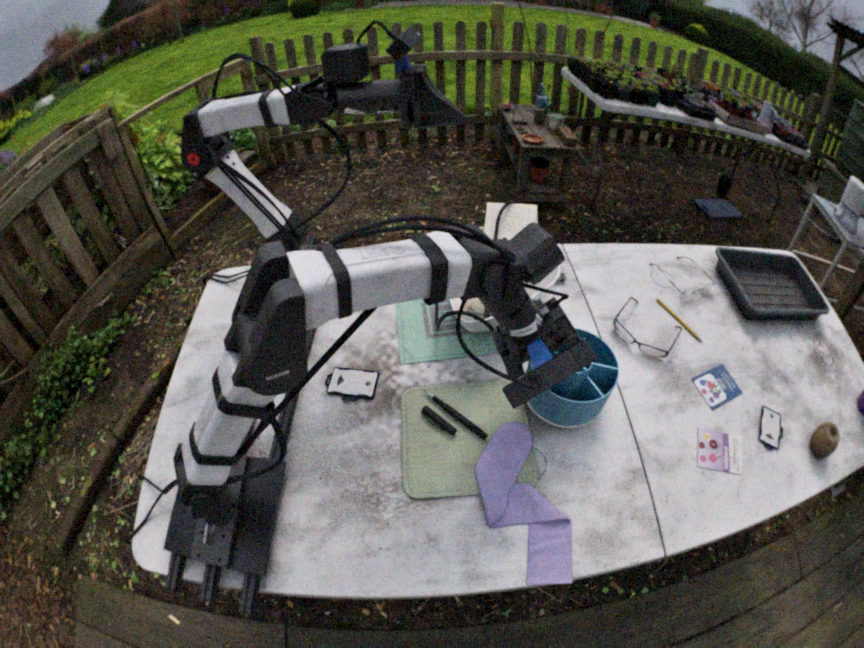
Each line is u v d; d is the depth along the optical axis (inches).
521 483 24.31
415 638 40.81
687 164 114.60
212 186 106.84
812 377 27.68
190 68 257.17
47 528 44.90
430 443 26.66
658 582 42.56
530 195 89.42
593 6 492.50
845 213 52.16
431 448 26.43
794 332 31.25
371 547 22.49
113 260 72.68
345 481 25.25
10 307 48.59
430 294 17.11
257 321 13.91
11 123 294.96
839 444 22.87
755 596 37.37
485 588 20.69
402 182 103.85
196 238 93.77
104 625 36.48
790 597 35.12
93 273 68.19
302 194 102.79
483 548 22.26
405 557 22.08
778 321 32.26
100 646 33.73
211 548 20.73
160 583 43.00
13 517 44.04
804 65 256.48
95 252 67.98
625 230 88.64
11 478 48.70
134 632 37.13
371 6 440.95
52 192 51.88
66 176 53.88
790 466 22.83
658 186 103.19
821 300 31.53
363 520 23.59
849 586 31.23
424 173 106.60
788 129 69.37
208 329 34.04
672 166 112.54
